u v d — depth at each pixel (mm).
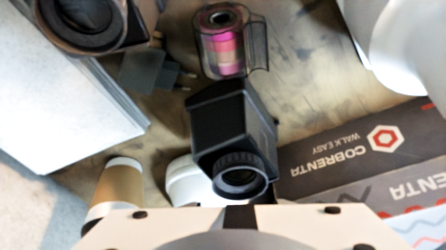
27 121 400
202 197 441
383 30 289
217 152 363
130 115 409
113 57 379
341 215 145
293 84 416
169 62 368
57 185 512
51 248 468
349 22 342
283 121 453
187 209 158
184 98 420
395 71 316
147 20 279
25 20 324
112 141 426
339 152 436
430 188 364
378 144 421
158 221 146
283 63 396
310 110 444
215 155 366
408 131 415
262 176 371
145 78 363
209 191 443
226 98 389
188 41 371
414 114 425
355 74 412
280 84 414
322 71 406
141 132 423
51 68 357
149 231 136
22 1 317
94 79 373
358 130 444
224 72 346
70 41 258
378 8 284
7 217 429
